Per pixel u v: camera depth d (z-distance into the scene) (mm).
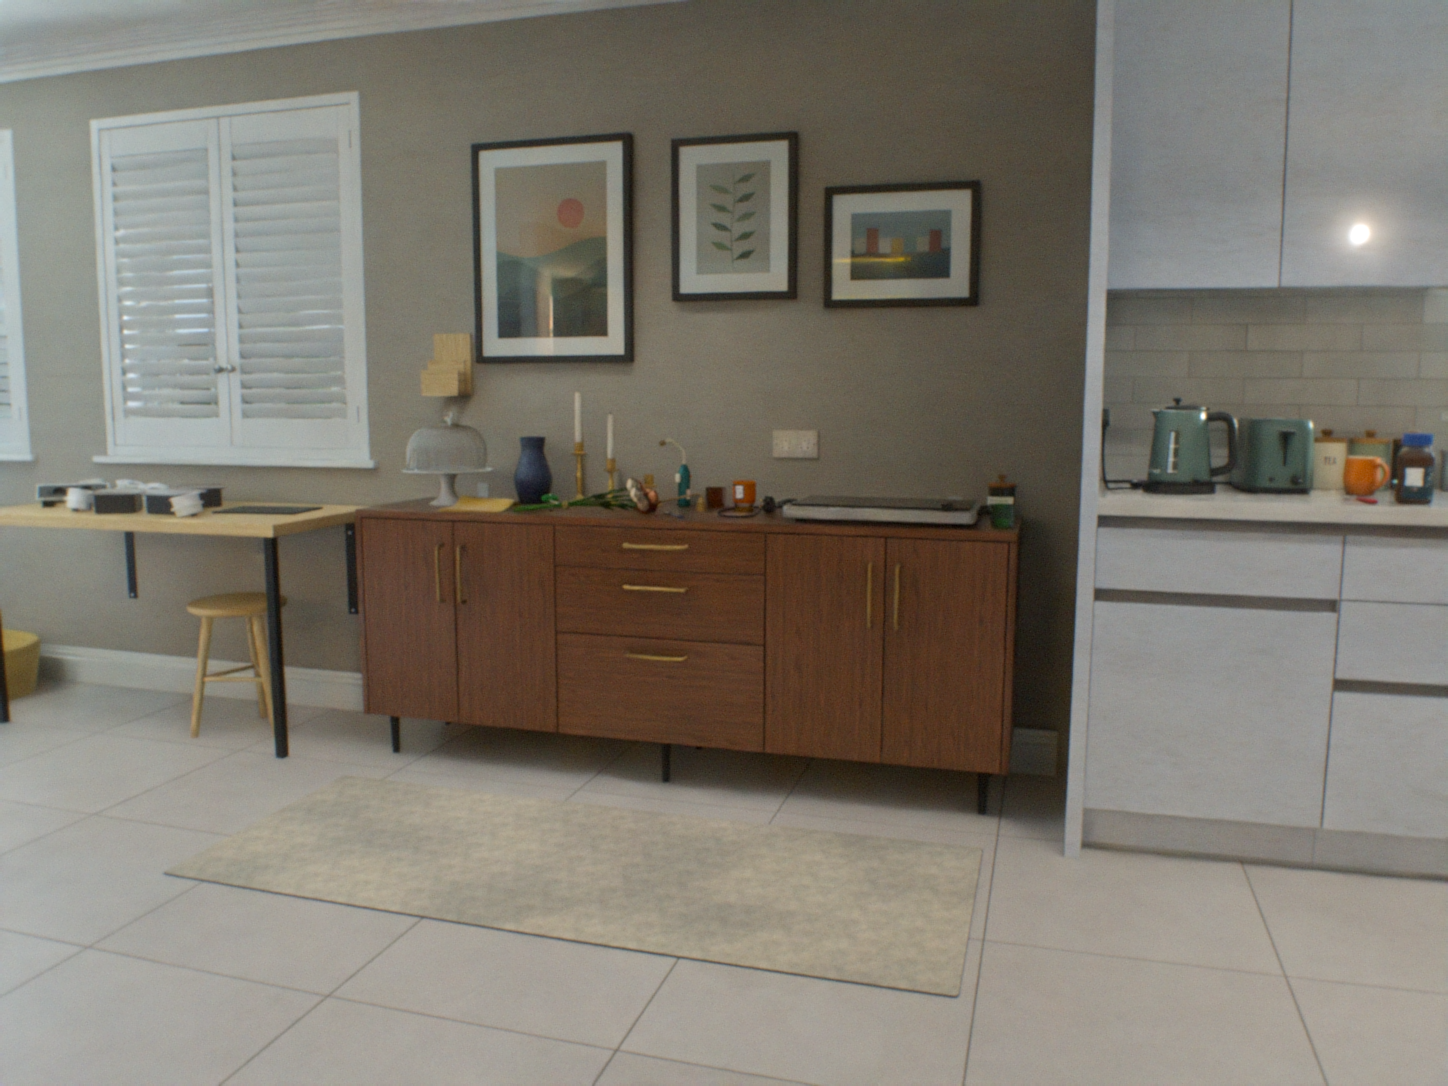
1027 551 3357
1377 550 2546
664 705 3254
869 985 2185
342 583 4057
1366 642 2576
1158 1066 1909
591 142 3549
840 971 2233
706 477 3614
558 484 3765
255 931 2391
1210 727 2699
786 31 3368
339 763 3501
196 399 4172
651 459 3660
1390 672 2569
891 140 3321
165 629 4317
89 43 4005
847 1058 1944
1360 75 2650
